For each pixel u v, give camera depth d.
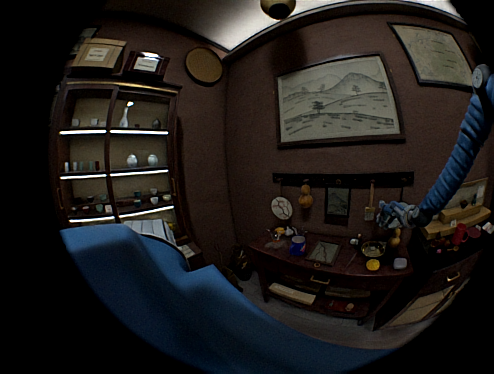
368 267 0.378
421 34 0.260
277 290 0.691
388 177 0.578
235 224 1.320
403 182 0.497
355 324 0.276
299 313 0.561
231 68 1.314
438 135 0.376
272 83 1.007
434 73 0.310
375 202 0.628
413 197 0.483
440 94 0.322
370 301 0.388
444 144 0.347
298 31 0.845
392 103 0.548
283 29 0.867
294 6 0.502
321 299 0.573
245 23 0.902
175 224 0.772
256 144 1.108
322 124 0.801
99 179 0.302
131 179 0.540
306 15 0.681
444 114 0.326
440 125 0.359
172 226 0.670
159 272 0.063
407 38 0.362
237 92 1.240
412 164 0.499
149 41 0.496
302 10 0.750
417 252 0.302
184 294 0.066
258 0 0.623
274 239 0.762
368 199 0.654
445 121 0.328
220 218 1.207
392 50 0.476
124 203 0.417
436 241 0.207
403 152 0.535
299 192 0.908
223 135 1.322
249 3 0.647
